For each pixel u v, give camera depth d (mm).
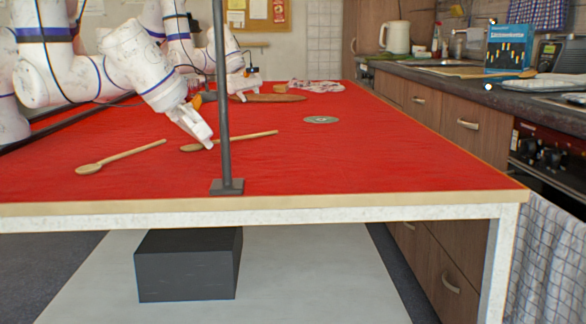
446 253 1443
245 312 1362
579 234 718
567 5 1591
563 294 765
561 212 771
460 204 767
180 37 1651
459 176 827
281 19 3584
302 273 1580
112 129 1274
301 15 3594
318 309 1373
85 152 1025
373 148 1034
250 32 3601
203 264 1384
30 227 739
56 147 1074
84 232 2433
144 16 1933
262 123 1338
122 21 3550
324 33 3635
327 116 1433
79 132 1239
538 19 1727
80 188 783
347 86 2252
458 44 2467
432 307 1739
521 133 980
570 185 819
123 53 864
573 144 808
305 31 3631
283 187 777
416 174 841
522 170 979
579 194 792
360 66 2847
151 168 896
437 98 1493
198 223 752
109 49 861
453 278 1385
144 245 1418
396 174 843
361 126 1280
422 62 2405
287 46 3660
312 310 1368
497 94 1065
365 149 1026
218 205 734
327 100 1786
